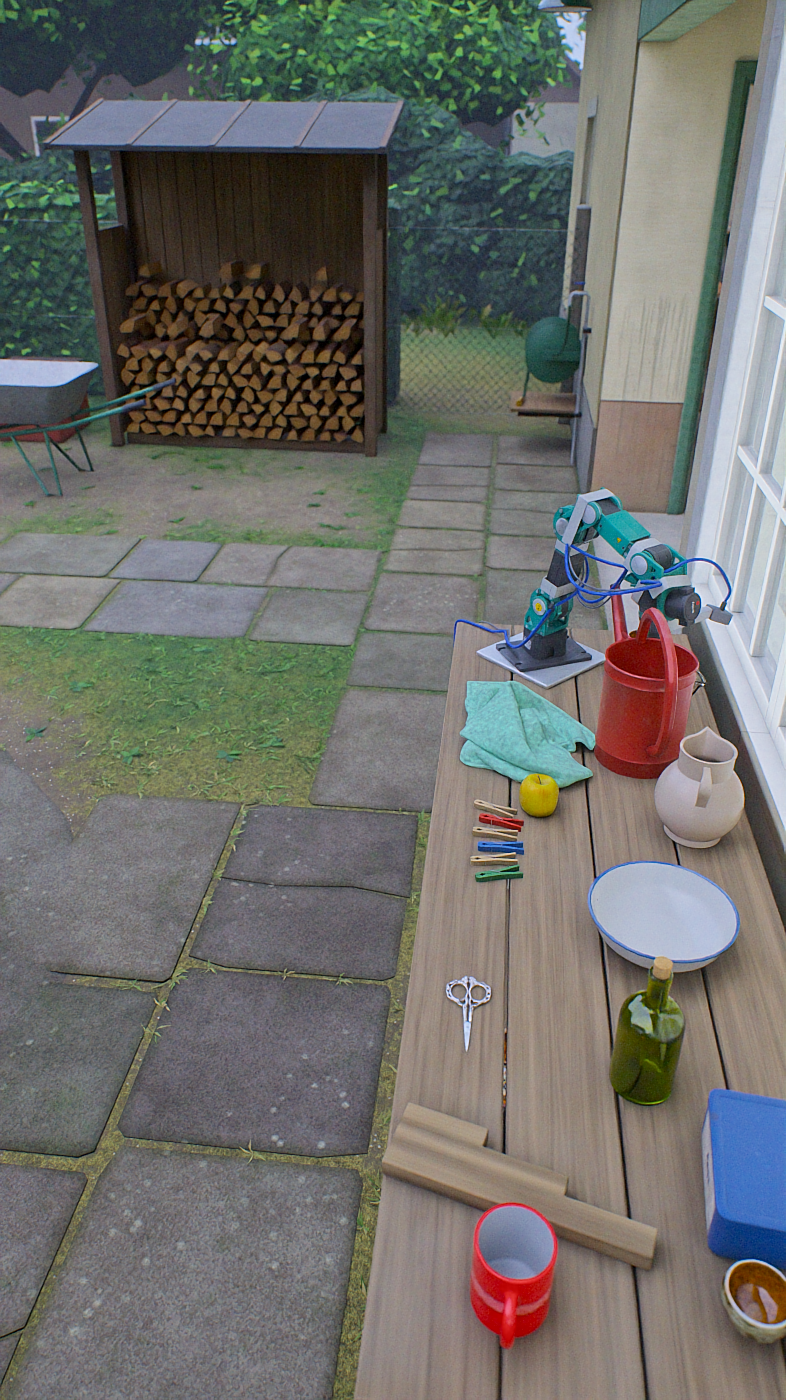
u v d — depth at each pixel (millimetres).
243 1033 2295
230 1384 1651
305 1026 2315
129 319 6205
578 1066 1247
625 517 1937
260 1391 1642
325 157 6185
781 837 1611
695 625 2427
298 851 2877
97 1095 2142
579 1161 1131
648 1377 937
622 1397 920
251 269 6252
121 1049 2251
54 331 7598
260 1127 2078
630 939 1439
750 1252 1019
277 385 6293
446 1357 948
